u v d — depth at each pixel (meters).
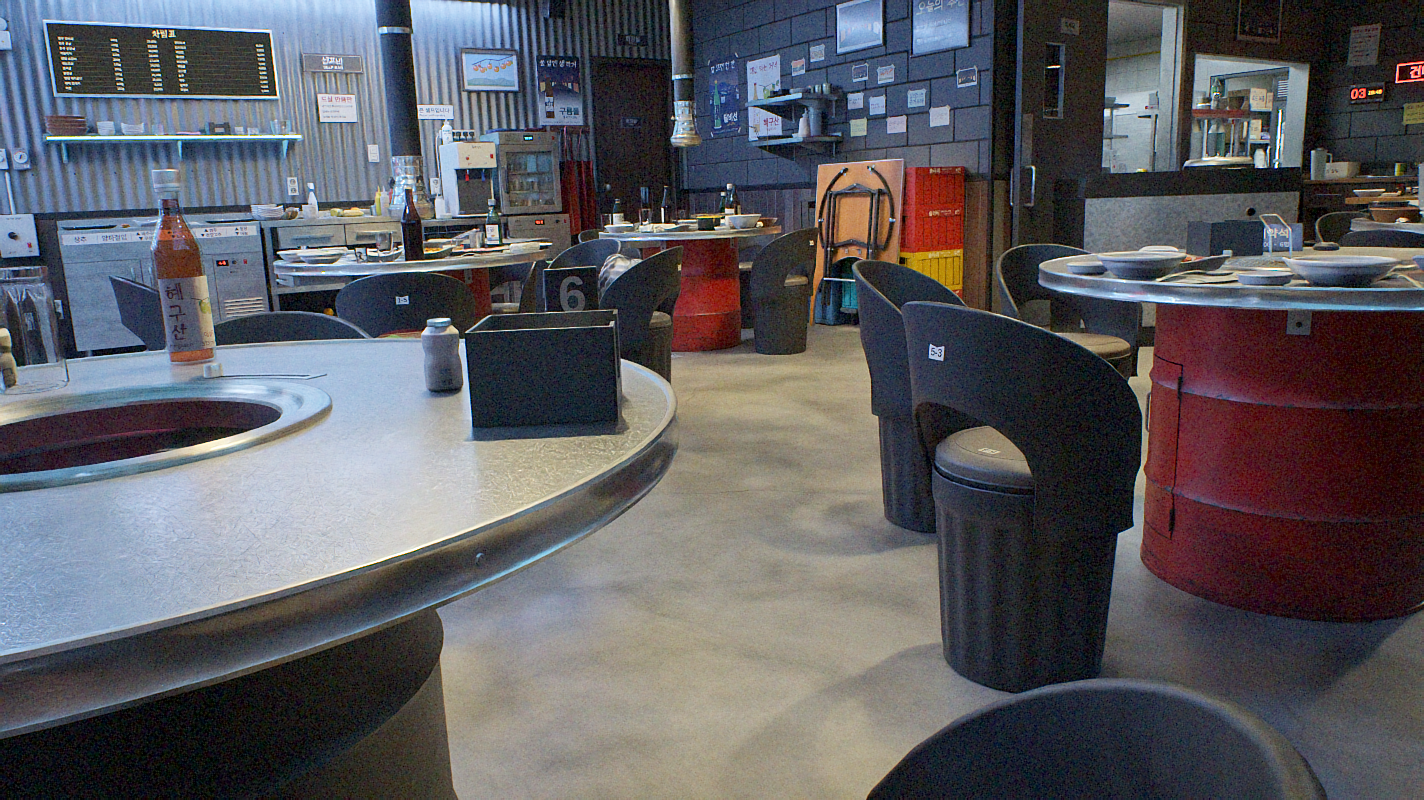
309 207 6.544
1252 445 1.952
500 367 0.847
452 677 1.864
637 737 1.632
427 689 0.954
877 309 2.444
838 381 4.621
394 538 0.576
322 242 6.427
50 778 0.678
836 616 2.068
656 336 3.830
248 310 6.253
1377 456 1.870
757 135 7.634
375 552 0.553
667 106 8.426
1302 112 7.637
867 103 6.561
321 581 0.505
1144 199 5.091
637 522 2.720
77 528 0.616
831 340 5.900
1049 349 1.510
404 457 0.762
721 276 5.648
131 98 6.215
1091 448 1.562
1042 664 1.697
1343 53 7.505
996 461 1.658
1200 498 2.054
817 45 6.897
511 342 0.843
